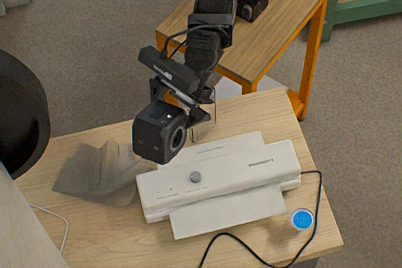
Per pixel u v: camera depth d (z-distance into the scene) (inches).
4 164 28.08
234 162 51.73
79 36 108.09
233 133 56.57
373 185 91.57
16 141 27.01
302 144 55.76
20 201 28.59
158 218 51.56
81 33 108.43
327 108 98.82
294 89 100.88
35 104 23.83
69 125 98.63
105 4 111.81
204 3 46.41
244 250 50.80
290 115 57.37
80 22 109.78
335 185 91.80
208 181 50.91
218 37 45.09
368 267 85.01
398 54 104.11
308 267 55.02
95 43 107.12
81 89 102.17
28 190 54.18
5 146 27.11
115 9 111.07
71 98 101.31
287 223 51.90
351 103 99.19
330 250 51.14
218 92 89.00
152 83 49.46
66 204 53.39
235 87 89.36
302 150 55.45
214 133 56.63
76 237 51.79
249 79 66.35
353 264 85.35
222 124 57.09
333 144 95.41
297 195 53.20
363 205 89.96
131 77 103.08
